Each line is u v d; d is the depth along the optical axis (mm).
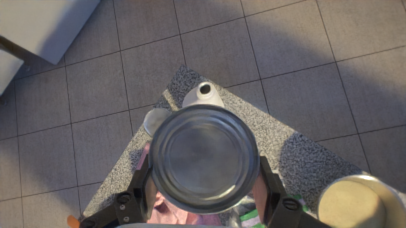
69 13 1427
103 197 615
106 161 1459
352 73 1283
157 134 161
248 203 511
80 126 1523
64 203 1469
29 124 1592
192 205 157
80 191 1461
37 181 1523
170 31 1505
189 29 1484
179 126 157
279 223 116
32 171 1539
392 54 1262
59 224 1456
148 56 1508
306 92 1311
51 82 1608
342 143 1244
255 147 152
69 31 1499
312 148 545
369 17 1308
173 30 1502
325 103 1286
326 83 1299
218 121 154
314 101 1297
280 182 151
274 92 1341
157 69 1485
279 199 134
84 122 1522
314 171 537
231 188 154
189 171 157
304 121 1292
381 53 1272
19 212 1515
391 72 1251
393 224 460
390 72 1252
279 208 124
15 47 1702
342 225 482
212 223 557
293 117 1304
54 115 1568
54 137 1545
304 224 121
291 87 1328
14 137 1599
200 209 158
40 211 1490
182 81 621
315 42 1340
